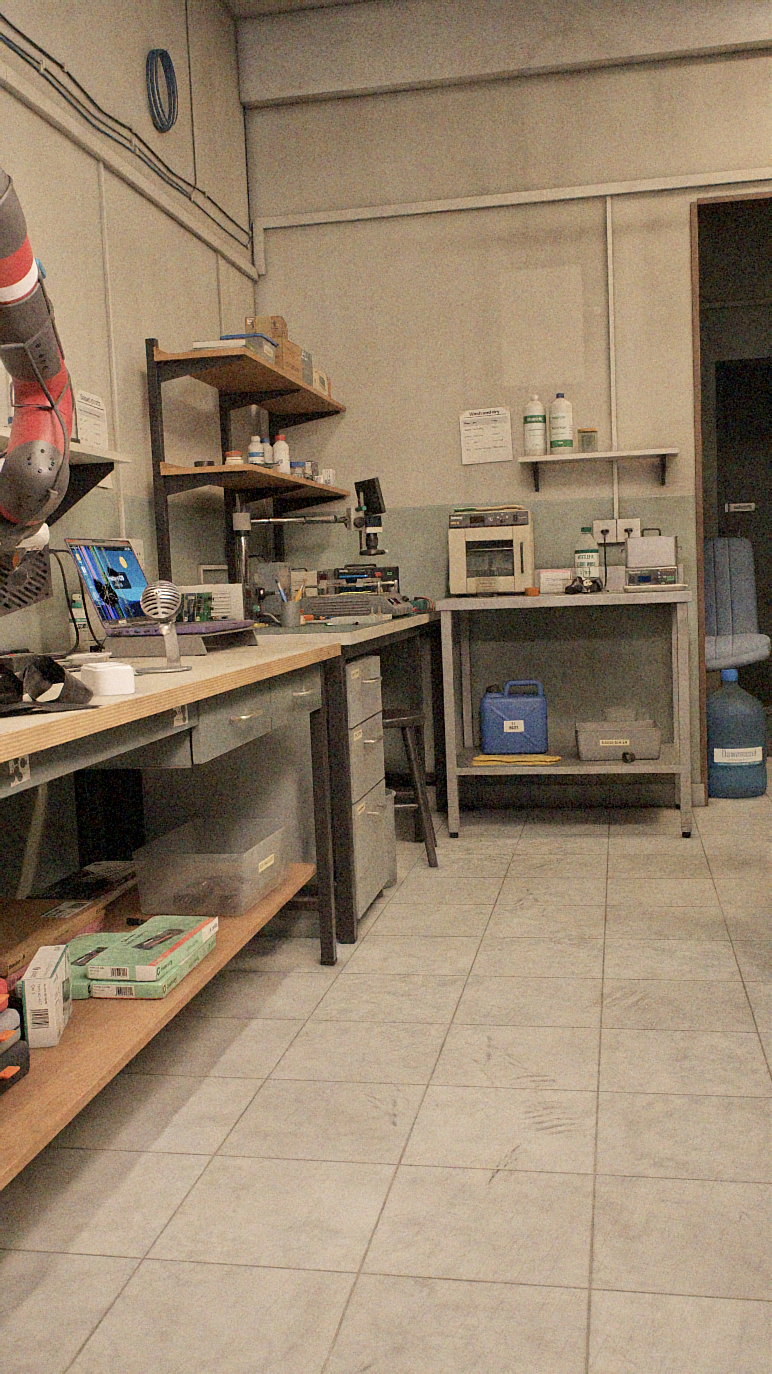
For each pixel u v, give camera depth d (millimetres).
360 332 4692
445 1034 2443
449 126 4557
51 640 2989
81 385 3192
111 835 3162
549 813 4606
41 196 2993
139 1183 1886
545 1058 2302
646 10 4321
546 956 2908
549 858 3890
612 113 4446
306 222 4668
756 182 4378
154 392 3510
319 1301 1559
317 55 4548
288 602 3413
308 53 4553
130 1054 1797
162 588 2128
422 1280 1595
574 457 4421
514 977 2767
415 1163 1913
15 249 1503
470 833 4311
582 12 4361
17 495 1762
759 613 7215
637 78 4419
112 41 3446
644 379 4515
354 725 3107
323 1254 1667
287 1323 1515
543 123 4494
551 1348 1445
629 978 2728
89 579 2649
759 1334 1455
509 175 4534
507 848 4055
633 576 4288
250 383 3948
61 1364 1454
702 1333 1461
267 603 3837
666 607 4579
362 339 4693
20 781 1423
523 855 3946
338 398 4732
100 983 2014
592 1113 2062
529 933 3097
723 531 7105
